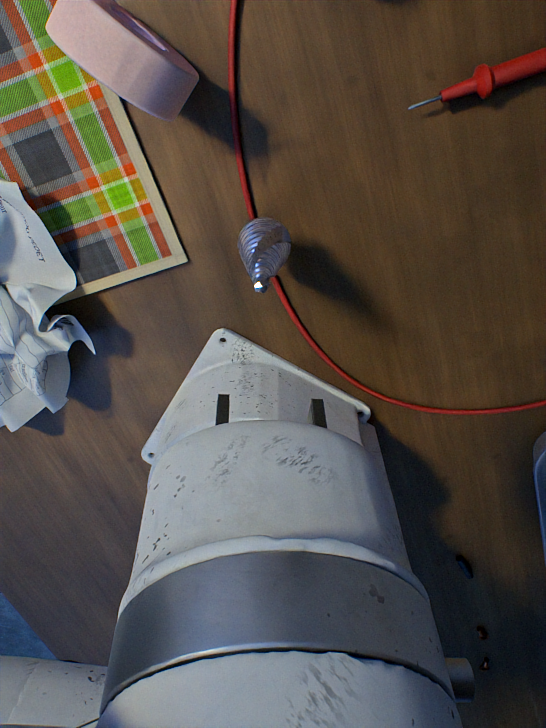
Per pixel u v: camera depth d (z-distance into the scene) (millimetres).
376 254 356
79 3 239
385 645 105
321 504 141
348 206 341
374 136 322
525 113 315
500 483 446
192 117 318
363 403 408
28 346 352
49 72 305
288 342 387
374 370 397
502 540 477
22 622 1934
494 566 493
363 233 349
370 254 356
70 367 399
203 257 358
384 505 155
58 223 345
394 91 310
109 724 103
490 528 470
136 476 448
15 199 318
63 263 351
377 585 115
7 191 315
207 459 154
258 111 316
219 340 383
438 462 437
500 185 334
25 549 490
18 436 430
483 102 312
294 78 308
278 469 148
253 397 348
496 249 353
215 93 312
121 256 355
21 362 382
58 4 248
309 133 321
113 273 361
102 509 466
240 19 294
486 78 292
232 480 146
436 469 440
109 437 429
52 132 320
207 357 388
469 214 343
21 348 352
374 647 103
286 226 348
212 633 103
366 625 106
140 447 434
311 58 303
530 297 369
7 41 298
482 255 355
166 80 257
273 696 93
